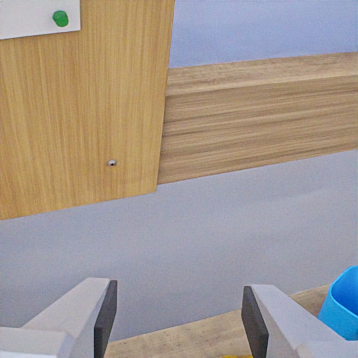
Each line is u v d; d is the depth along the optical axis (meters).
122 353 0.532
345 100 0.460
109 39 0.316
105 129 0.375
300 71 0.425
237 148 0.462
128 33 0.318
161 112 0.380
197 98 0.399
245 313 0.139
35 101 0.334
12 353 0.077
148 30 0.321
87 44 0.314
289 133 0.470
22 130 0.349
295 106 0.444
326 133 0.489
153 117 0.381
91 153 0.389
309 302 0.598
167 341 0.547
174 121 0.410
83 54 0.319
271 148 0.479
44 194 0.406
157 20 0.317
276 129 0.460
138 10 0.307
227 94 0.406
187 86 0.393
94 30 0.308
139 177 0.428
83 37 0.309
